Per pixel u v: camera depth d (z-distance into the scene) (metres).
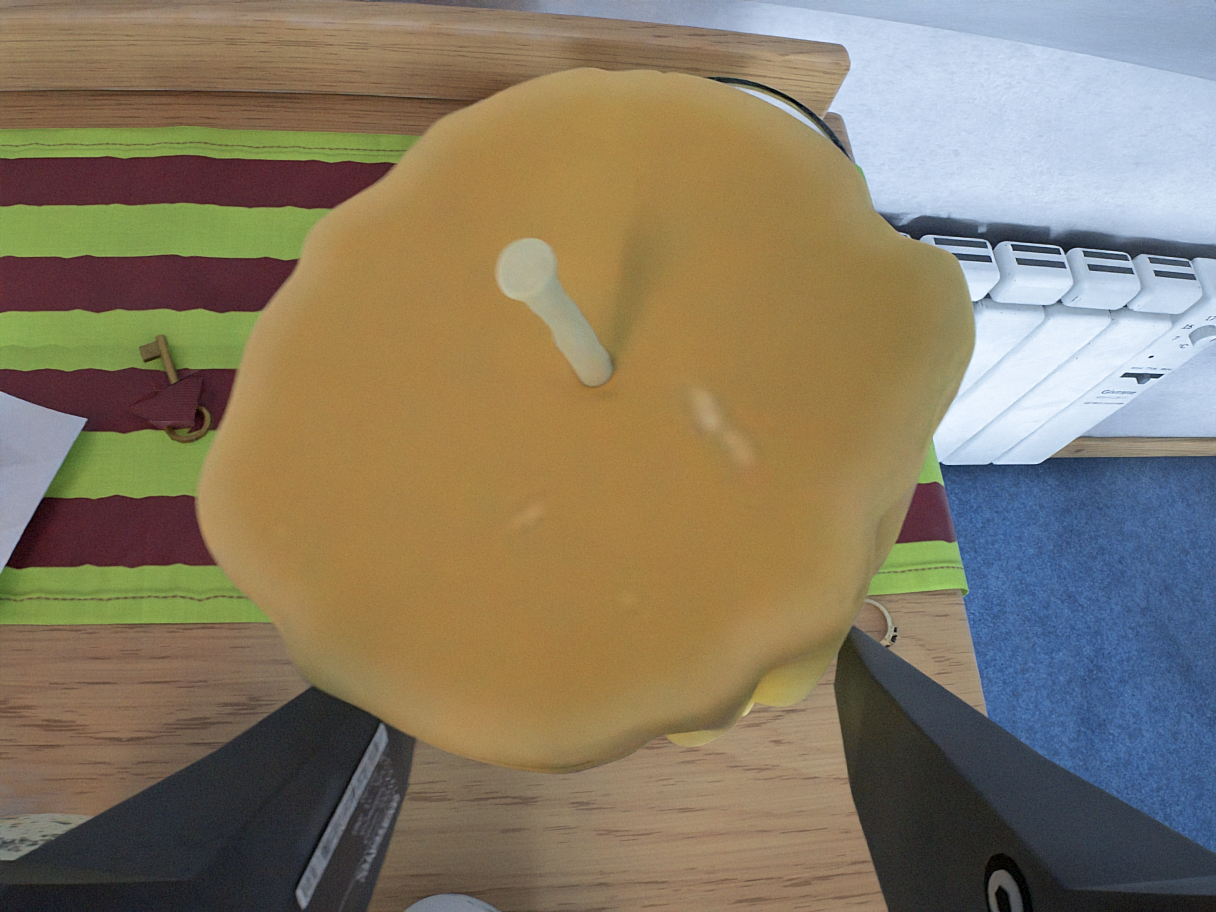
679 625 0.076
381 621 0.080
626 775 0.318
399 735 0.112
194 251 0.363
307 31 0.372
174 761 0.291
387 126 0.409
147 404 0.330
